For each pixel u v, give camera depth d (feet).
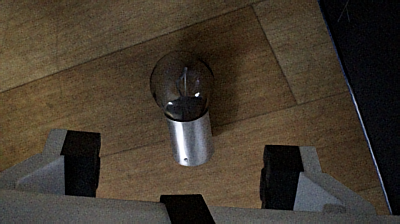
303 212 0.560
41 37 0.955
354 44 0.776
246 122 0.909
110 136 0.994
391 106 0.797
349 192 0.634
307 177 0.656
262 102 0.888
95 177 0.699
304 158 0.688
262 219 0.544
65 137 0.692
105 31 0.916
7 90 1.019
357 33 0.769
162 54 0.904
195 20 0.866
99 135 0.704
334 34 0.779
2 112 1.043
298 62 0.846
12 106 1.030
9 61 0.993
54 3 0.922
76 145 0.681
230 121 0.917
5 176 0.617
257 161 0.932
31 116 1.027
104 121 0.985
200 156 0.898
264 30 0.841
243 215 0.548
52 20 0.936
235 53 0.869
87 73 0.957
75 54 0.949
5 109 1.038
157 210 0.547
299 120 0.882
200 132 0.880
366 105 0.807
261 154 0.924
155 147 0.977
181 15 0.869
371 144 0.829
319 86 0.851
